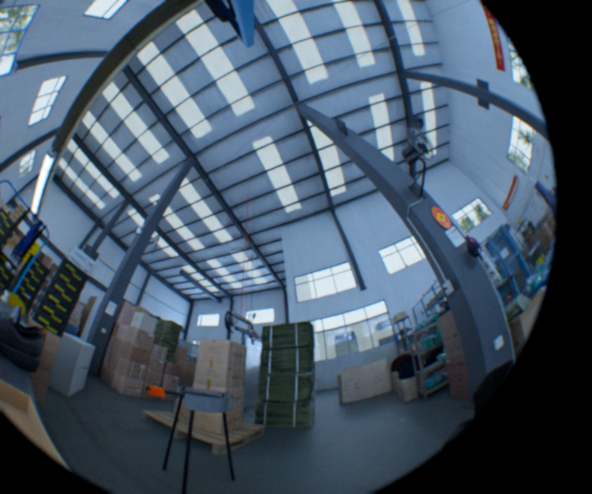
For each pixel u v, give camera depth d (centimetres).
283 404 155.3
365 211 921.5
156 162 979.7
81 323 287.8
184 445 63.2
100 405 82.2
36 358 14.9
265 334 265.7
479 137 355.3
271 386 187.4
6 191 490.6
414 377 99.6
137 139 877.5
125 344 246.1
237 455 56.5
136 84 625.2
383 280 611.6
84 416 43.5
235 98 747.1
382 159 215.7
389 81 578.0
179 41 553.8
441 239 101.2
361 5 353.0
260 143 885.4
